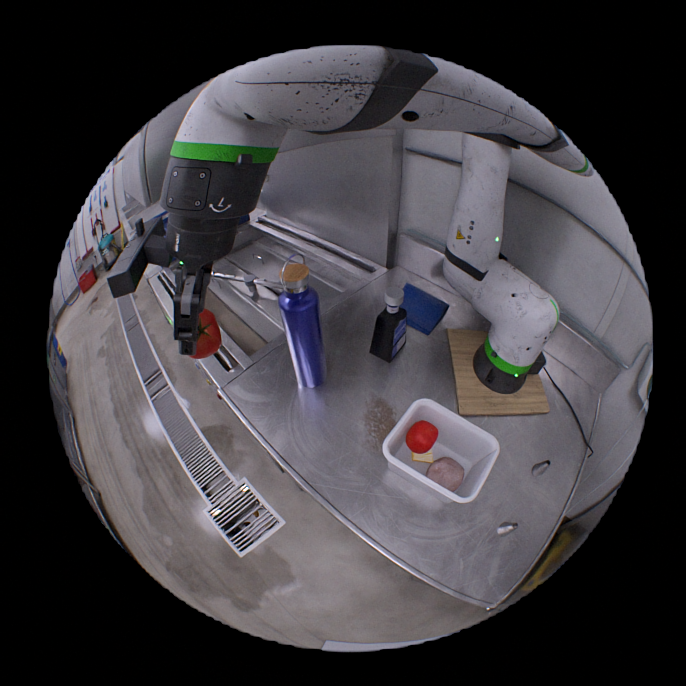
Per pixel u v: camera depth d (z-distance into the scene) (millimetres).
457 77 63
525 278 504
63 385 1492
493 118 101
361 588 967
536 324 470
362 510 478
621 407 544
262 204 1328
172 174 160
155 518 1096
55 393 1121
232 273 1139
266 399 638
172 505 1181
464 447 519
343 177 844
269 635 655
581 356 619
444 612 801
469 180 441
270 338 893
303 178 969
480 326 784
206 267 282
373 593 944
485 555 389
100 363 1831
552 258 575
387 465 538
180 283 235
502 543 400
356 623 805
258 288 1060
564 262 551
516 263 671
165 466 1336
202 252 224
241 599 857
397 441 510
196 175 161
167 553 952
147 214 1899
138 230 217
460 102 84
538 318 464
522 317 485
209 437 1490
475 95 77
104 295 2543
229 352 730
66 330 2185
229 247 250
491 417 596
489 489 486
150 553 899
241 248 1282
